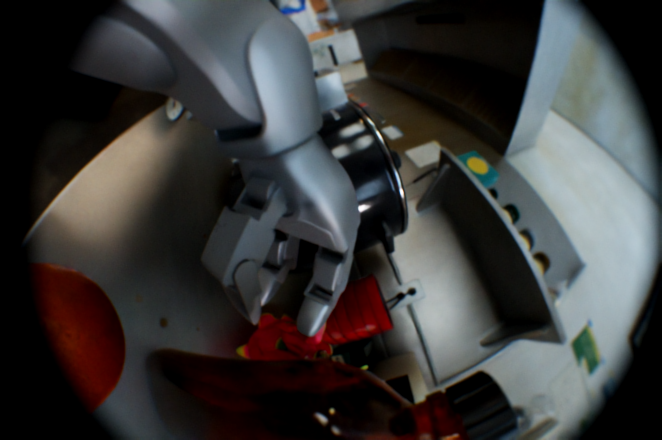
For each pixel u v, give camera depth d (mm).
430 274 533
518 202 511
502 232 329
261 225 78
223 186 239
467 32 528
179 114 129
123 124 360
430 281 520
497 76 541
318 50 2569
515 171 579
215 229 75
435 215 635
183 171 157
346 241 112
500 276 367
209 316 128
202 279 143
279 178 78
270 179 84
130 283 59
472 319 398
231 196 219
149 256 87
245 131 91
